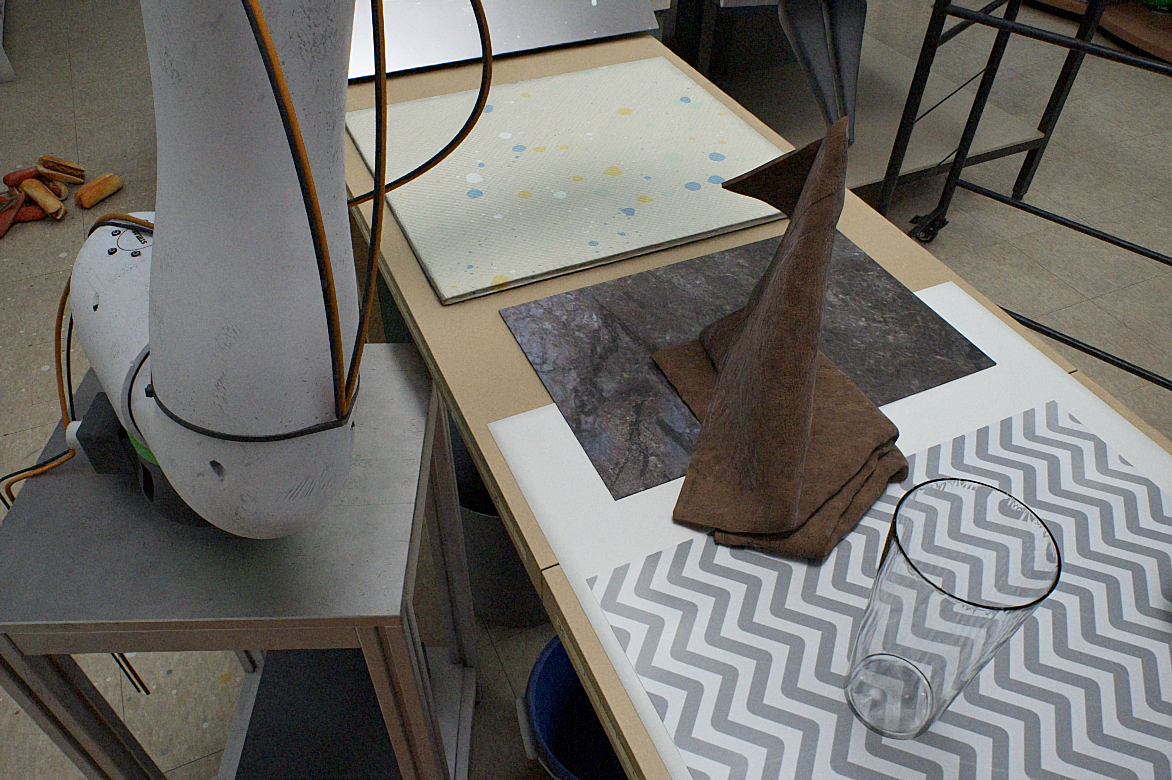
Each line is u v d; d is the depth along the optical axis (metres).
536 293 0.895
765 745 0.555
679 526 0.681
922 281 0.924
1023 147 2.526
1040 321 2.257
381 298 1.591
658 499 0.700
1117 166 2.862
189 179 0.435
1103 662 0.602
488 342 0.837
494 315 0.868
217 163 0.427
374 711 1.198
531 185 1.038
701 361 0.807
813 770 0.544
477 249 0.936
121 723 0.894
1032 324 1.907
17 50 3.344
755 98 2.660
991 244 2.513
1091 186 2.764
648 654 0.600
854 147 2.447
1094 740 0.562
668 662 0.596
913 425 0.767
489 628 1.575
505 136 1.125
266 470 0.529
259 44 0.365
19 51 3.338
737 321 0.792
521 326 0.851
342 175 0.480
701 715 0.569
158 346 0.494
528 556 0.677
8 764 1.381
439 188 1.028
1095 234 2.181
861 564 0.658
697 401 0.768
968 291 0.913
